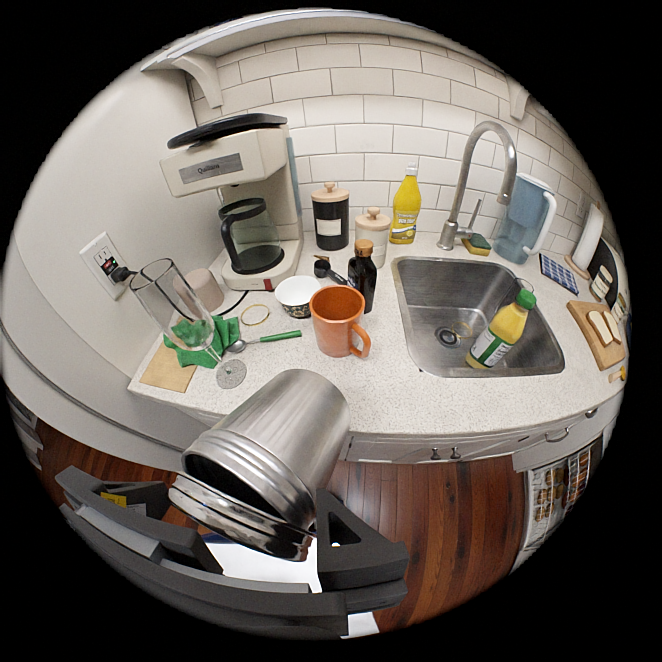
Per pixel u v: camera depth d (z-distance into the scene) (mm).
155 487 81
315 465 100
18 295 114
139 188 321
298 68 313
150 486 78
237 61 286
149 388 333
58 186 142
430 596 404
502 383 273
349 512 71
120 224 299
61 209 167
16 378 103
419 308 619
